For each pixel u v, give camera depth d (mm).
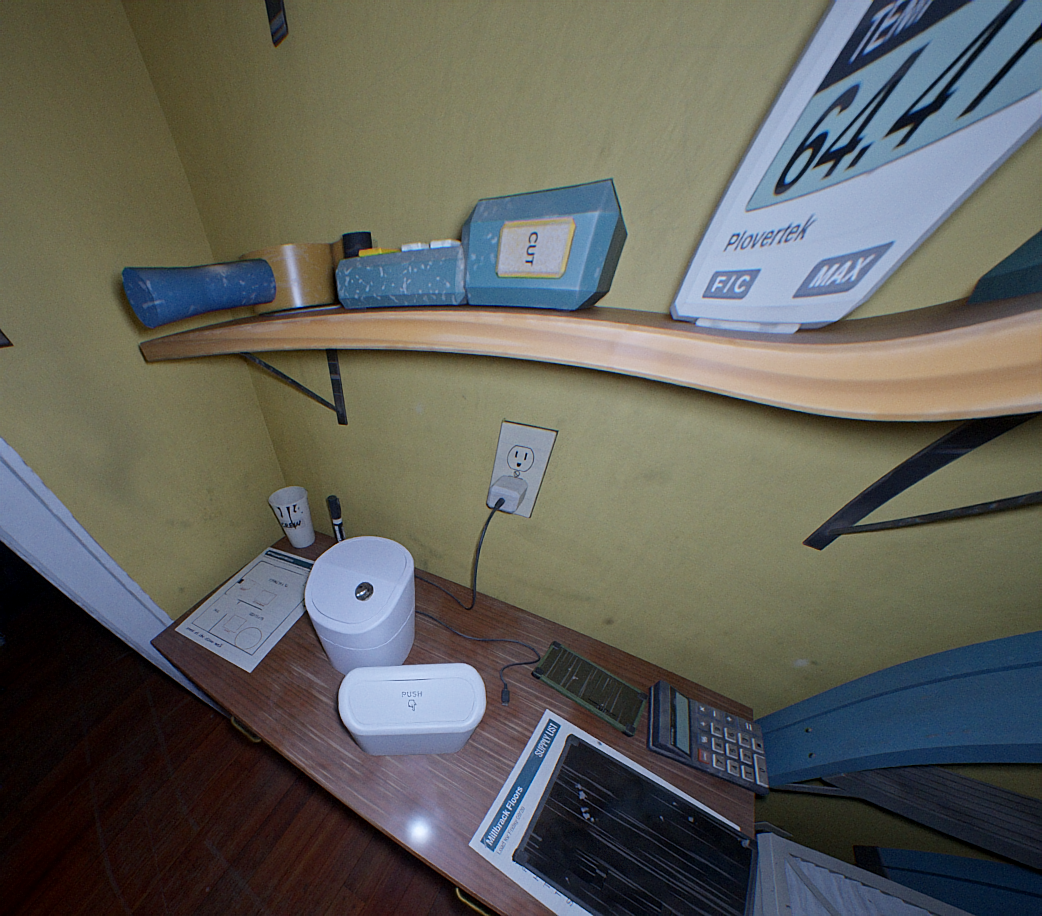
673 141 155
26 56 221
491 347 146
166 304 190
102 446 362
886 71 90
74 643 1524
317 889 874
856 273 103
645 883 275
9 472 285
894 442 182
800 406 98
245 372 472
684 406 240
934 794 252
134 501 429
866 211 98
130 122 256
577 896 276
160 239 300
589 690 407
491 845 318
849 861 488
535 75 163
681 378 114
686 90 147
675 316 136
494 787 354
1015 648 205
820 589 265
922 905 299
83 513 379
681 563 340
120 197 265
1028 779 276
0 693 1333
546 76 161
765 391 101
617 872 284
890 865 396
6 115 219
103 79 242
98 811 1015
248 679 460
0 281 235
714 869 274
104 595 436
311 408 471
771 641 331
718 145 150
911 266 149
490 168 192
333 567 366
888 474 190
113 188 260
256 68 218
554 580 465
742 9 137
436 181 210
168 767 1110
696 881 270
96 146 247
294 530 606
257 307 273
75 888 864
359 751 388
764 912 320
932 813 245
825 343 90
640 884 275
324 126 217
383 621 339
